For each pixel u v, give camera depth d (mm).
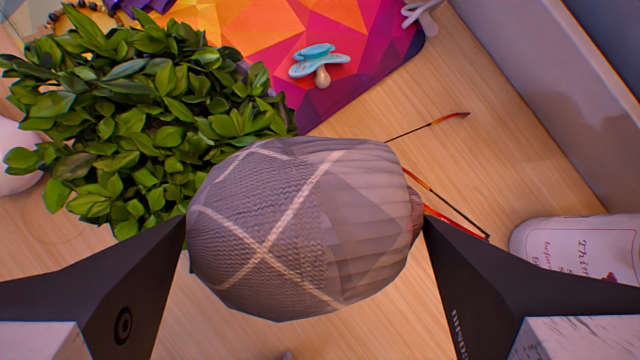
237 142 183
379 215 107
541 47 341
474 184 378
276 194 102
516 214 381
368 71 373
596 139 354
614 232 265
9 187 276
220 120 181
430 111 381
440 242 114
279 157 112
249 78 219
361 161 111
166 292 110
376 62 375
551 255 317
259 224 99
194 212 114
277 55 360
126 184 212
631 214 276
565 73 338
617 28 314
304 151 113
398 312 349
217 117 180
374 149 116
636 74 324
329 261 103
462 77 392
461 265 98
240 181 108
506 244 375
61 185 187
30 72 147
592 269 278
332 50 345
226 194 107
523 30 346
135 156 180
